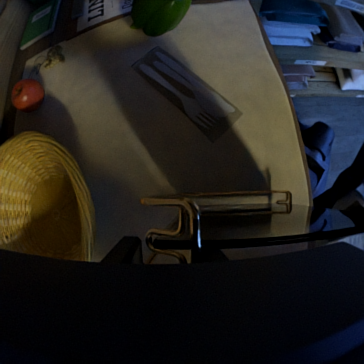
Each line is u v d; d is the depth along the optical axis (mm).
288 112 256
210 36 272
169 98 272
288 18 484
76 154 281
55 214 280
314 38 626
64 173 278
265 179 256
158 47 278
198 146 266
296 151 253
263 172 257
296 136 254
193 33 274
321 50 622
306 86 940
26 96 246
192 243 67
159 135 271
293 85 946
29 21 306
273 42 626
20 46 301
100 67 285
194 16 276
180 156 267
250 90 263
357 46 572
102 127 279
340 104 1093
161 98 273
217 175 262
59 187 279
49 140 199
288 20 488
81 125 282
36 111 294
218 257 63
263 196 255
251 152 259
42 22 299
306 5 439
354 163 354
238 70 265
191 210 67
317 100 1111
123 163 273
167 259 262
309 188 250
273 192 247
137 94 276
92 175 277
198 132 266
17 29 296
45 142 199
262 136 259
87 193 198
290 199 223
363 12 300
